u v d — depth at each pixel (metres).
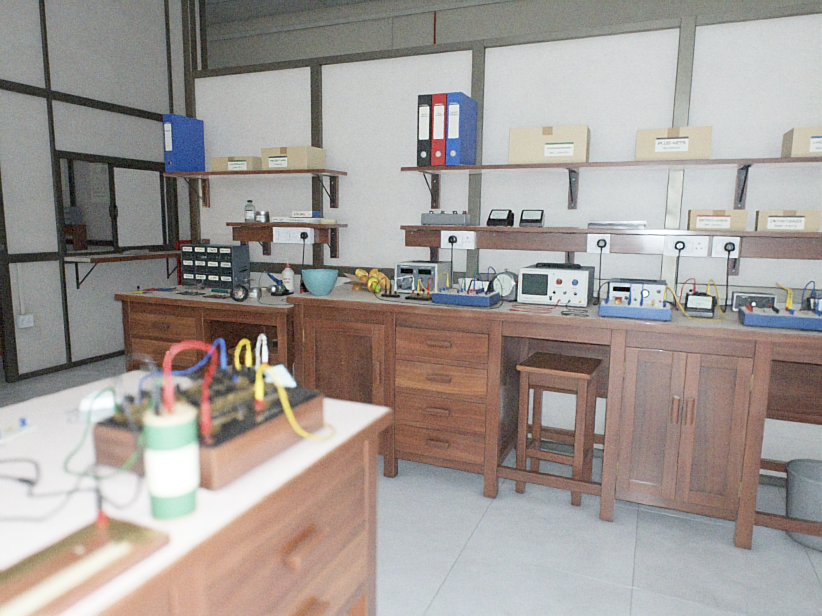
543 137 2.743
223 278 3.679
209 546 0.800
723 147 2.684
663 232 2.578
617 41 2.797
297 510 1.059
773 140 2.604
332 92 3.422
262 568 0.965
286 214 3.658
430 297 2.777
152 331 3.356
